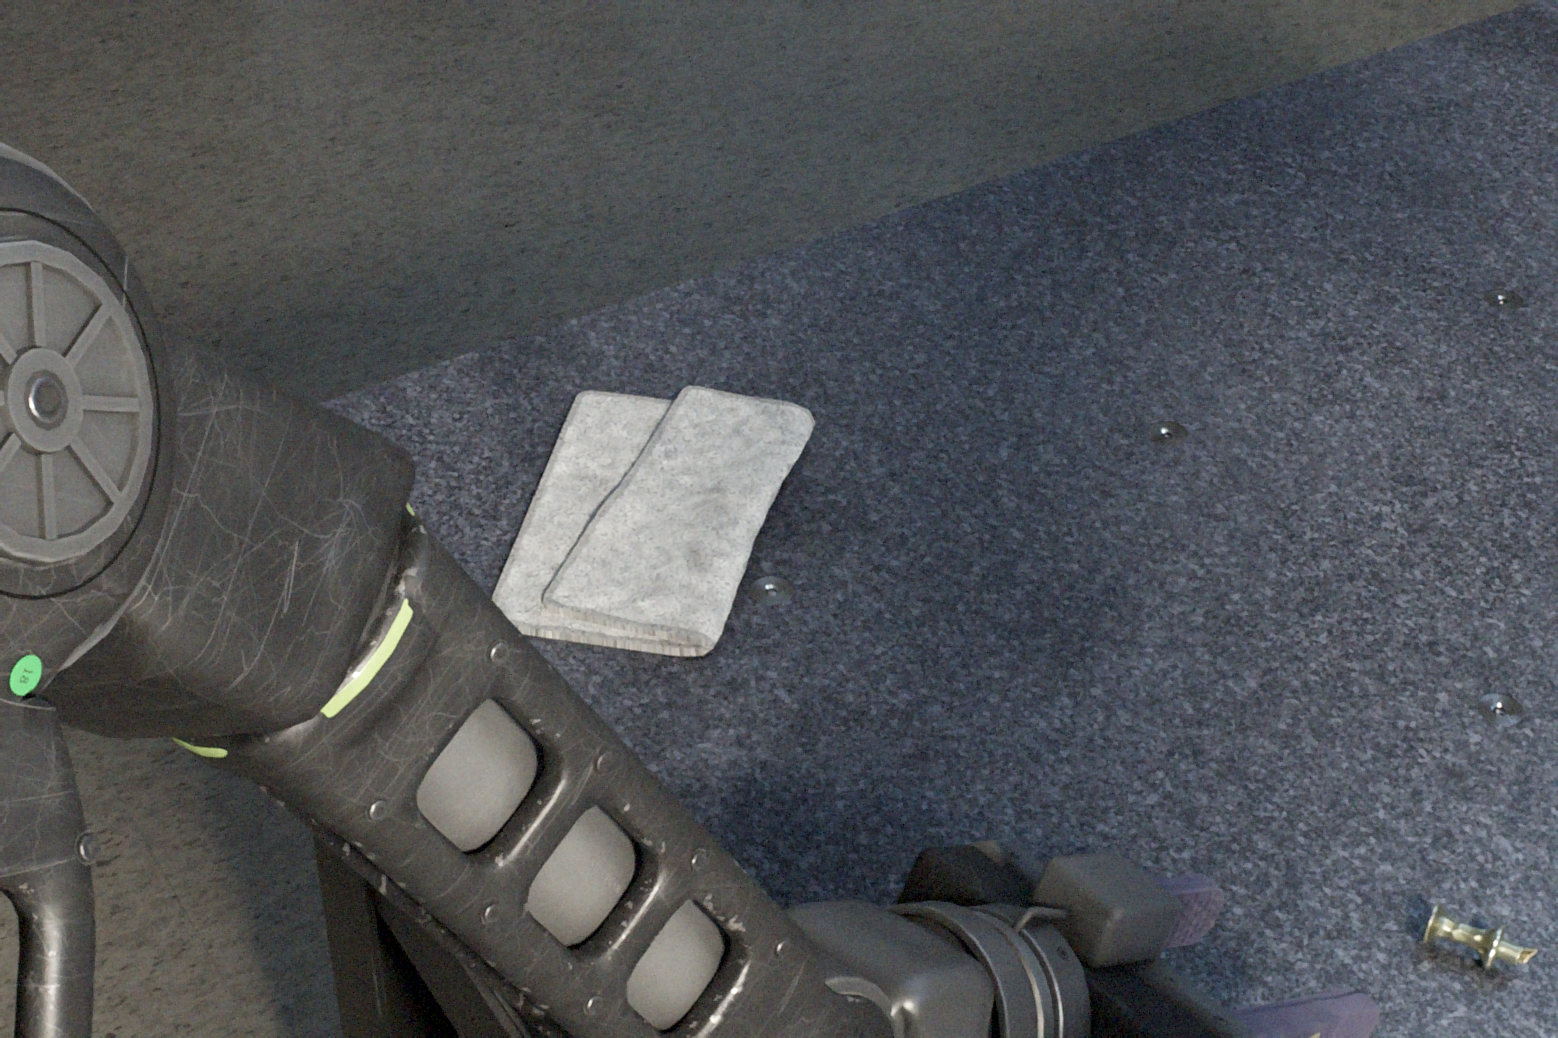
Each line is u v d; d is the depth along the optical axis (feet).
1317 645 3.634
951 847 2.619
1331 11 11.284
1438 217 4.544
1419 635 3.648
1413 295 4.345
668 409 4.085
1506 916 3.216
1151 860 3.306
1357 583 3.742
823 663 3.619
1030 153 10.320
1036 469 3.970
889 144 10.389
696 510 3.843
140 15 11.392
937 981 2.248
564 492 3.917
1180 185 4.639
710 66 10.931
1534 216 4.545
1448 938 3.157
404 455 1.710
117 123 10.617
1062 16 11.263
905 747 3.481
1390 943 3.184
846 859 3.316
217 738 1.678
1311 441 4.019
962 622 3.685
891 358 4.214
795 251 4.476
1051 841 3.336
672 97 10.720
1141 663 3.610
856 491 3.932
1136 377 4.162
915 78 10.826
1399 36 11.094
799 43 11.086
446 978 4.248
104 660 1.508
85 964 1.385
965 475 3.961
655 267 9.680
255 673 1.555
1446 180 4.645
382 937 4.952
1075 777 3.430
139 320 1.437
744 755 3.473
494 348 4.251
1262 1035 2.556
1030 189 4.633
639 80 10.840
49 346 1.361
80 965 1.380
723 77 10.852
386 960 4.996
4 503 1.322
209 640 1.516
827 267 4.434
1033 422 4.068
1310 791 3.401
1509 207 4.569
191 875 7.207
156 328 1.460
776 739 3.497
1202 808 3.379
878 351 4.230
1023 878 2.616
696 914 2.047
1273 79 10.793
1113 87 10.748
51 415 1.346
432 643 1.703
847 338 4.261
